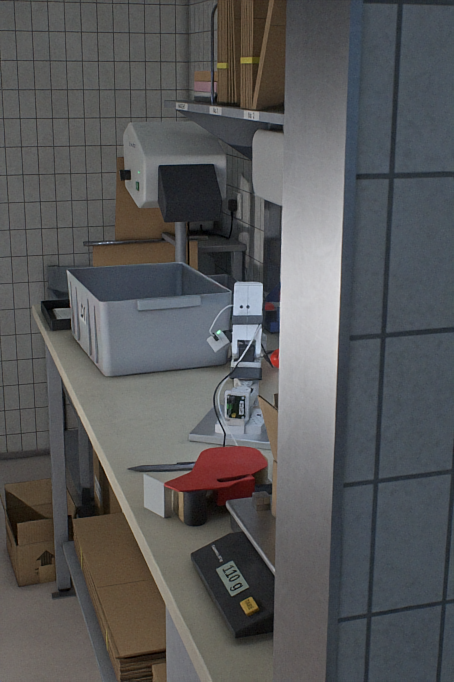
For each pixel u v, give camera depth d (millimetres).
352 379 636
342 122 589
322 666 692
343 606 681
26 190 3672
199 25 3549
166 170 2611
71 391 1995
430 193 617
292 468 722
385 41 582
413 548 687
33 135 3627
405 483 670
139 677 2202
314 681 710
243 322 1746
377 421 650
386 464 661
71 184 3716
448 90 603
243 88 2015
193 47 3649
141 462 1608
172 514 1419
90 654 2609
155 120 3749
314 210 642
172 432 1743
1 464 3870
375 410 647
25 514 3179
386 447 658
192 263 3093
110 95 3673
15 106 3581
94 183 3742
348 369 633
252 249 3150
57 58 3581
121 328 2028
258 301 1758
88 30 3588
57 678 2504
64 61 3591
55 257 3771
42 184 3684
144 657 2190
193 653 1100
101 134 3701
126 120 3716
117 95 3681
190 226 3403
